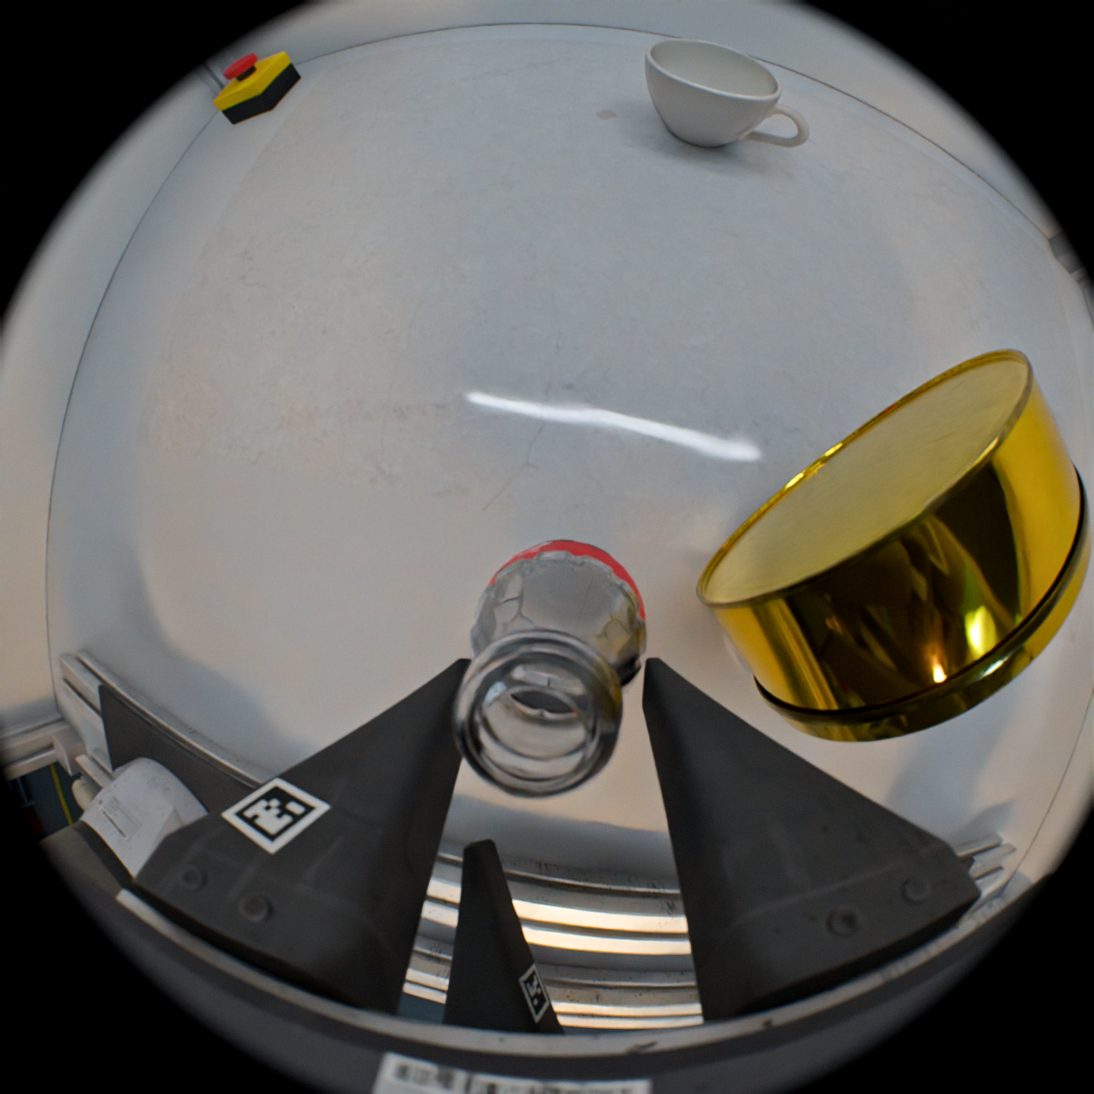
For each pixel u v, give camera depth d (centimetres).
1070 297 19.9
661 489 22.8
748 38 19.3
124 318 24.9
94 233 19.3
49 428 23.6
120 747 20.2
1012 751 21.4
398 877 5.2
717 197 22.3
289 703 24.0
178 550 24.4
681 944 19.0
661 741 9.0
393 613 23.6
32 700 22.1
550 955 23.5
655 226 22.6
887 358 21.9
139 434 24.5
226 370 24.0
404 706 9.0
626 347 22.8
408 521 23.5
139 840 14.0
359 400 23.5
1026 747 21.3
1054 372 20.6
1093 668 20.5
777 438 22.4
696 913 5.1
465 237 23.1
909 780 22.1
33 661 23.1
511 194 22.9
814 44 16.5
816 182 21.8
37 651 24.0
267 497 23.9
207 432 24.1
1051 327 20.4
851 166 21.6
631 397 22.8
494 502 23.2
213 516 24.2
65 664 21.3
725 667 22.8
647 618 23.0
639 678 23.0
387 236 23.4
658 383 22.7
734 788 6.2
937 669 8.1
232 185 24.2
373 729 8.0
